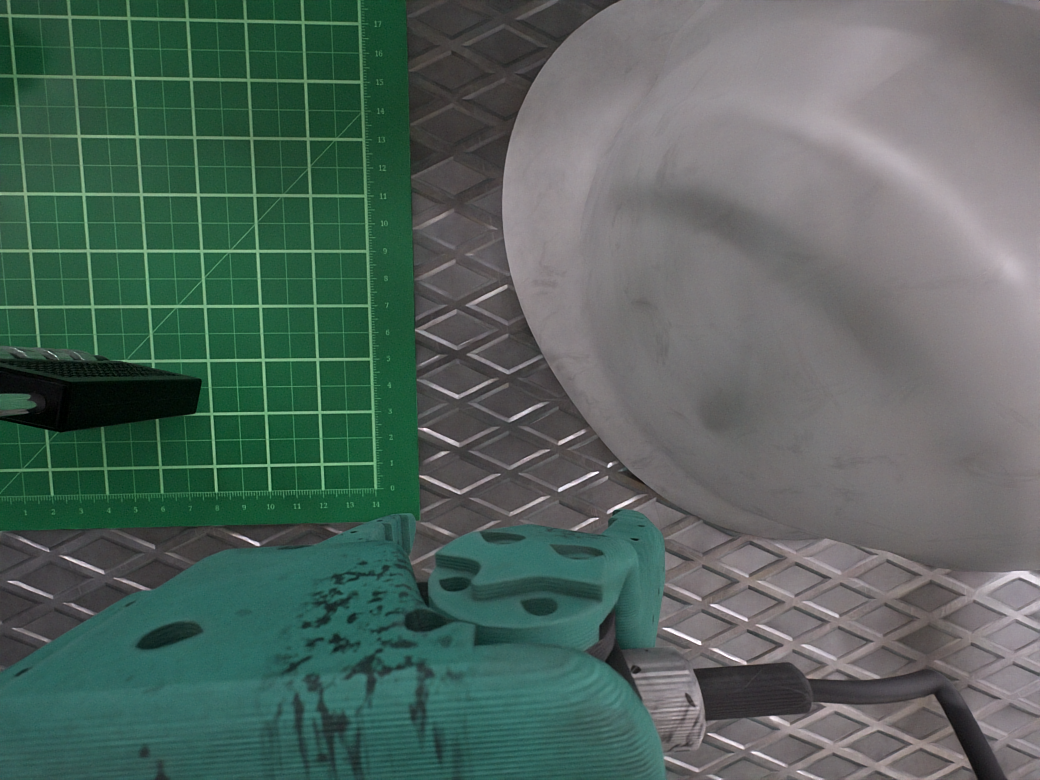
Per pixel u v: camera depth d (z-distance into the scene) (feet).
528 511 0.717
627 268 0.472
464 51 0.662
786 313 0.340
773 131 0.318
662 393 0.491
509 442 0.708
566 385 0.680
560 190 0.625
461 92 0.666
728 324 0.376
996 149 0.274
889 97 0.290
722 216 0.355
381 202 0.664
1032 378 0.280
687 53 0.443
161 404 0.598
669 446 0.570
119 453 0.673
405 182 0.663
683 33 0.447
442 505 0.710
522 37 0.664
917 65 0.285
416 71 0.661
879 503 0.382
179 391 0.627
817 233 0.305
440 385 0.696
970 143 0.276
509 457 0.709
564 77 0.636
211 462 0.680
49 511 0.675
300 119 0.650
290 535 0.703
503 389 0.701
